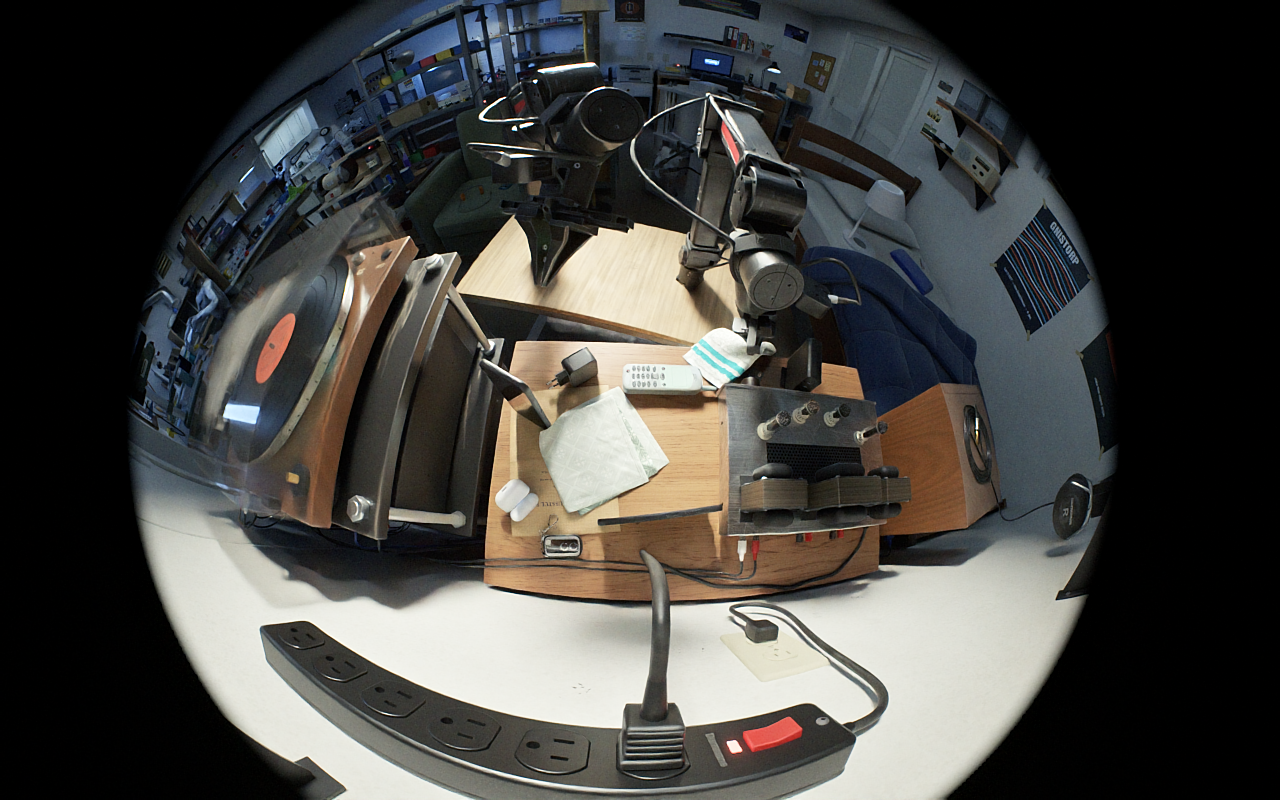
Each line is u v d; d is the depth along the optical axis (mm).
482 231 1266
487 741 67
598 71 170
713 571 414
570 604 396
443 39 912
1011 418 574
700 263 589
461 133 1040
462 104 963
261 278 1351
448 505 436
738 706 133
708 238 532
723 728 87
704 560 427
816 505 358
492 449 623
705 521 446
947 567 286
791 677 157
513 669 179
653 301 676
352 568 301
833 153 1611
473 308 775
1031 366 421
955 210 661
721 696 150
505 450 478
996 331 630
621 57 1629
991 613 87
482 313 1433
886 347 754
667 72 1566
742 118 260
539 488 456
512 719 89
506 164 181
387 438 245
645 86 1796
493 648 210
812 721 74
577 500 446
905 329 790
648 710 77
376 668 89
